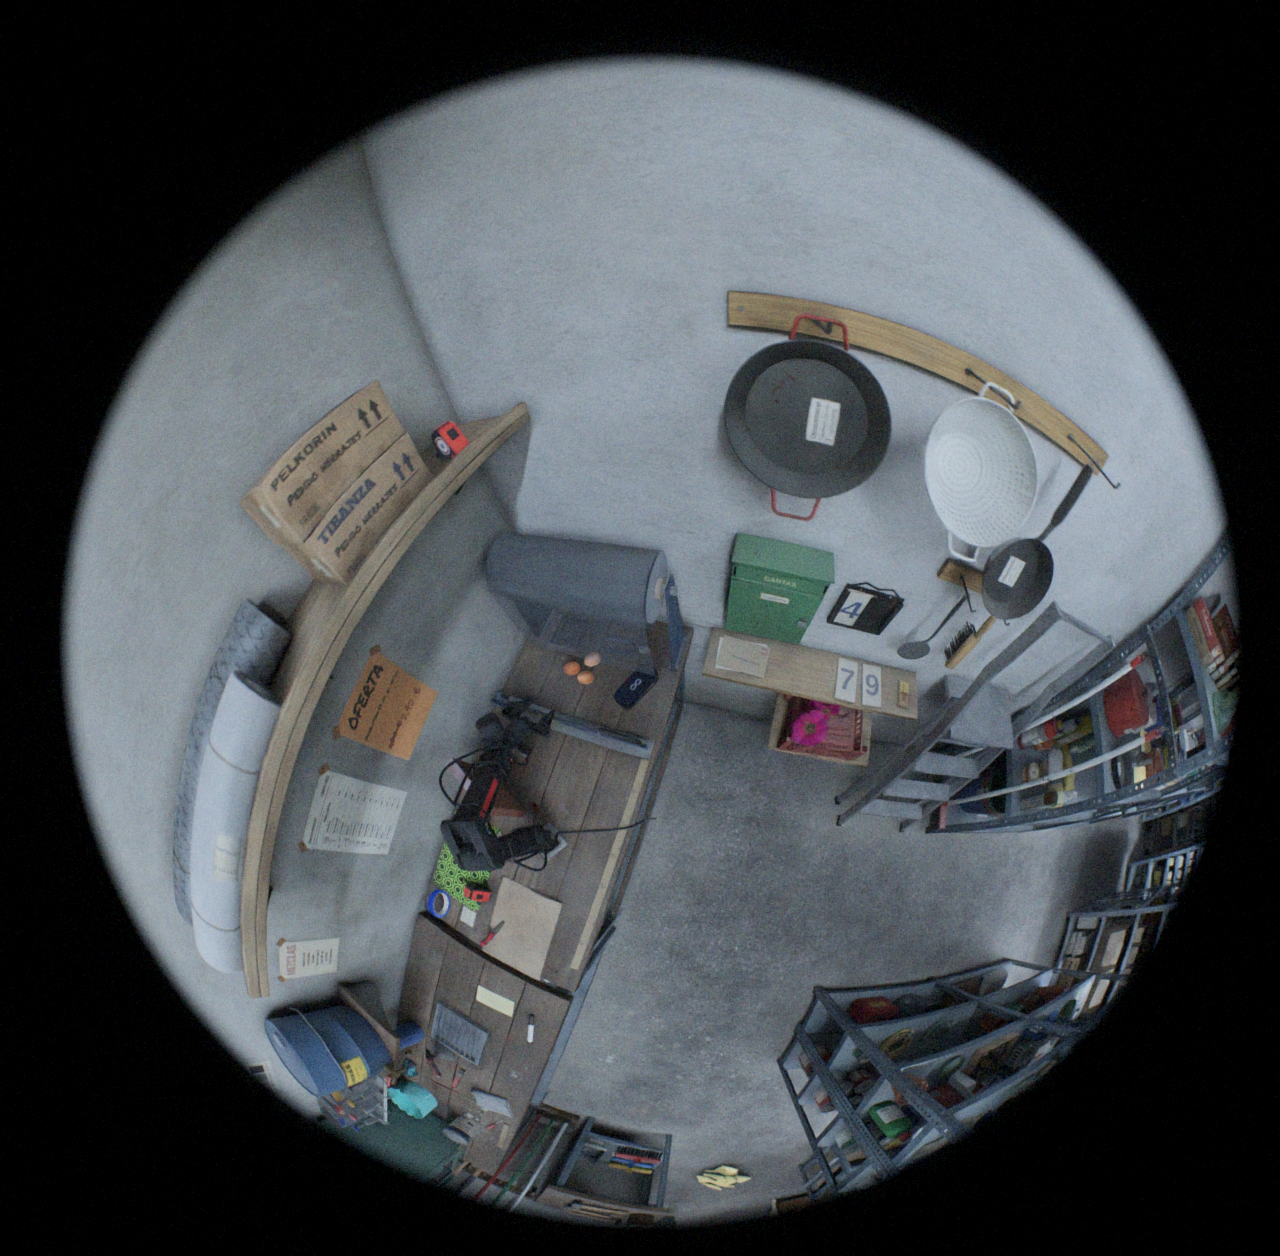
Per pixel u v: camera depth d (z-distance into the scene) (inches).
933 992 27.01
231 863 4.75
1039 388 6.71
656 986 44.38
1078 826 32.78
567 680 43.46
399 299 12.06
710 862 57.77
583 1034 37.54
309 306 5.85
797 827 58.88
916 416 14.30
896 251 5.71
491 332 16.71
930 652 33.70
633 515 31.89
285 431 10.00
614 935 51.26
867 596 29.97
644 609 28.74
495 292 13.53
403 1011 18.15
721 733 71.01
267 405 7.68
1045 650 23.05
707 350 16.17
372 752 23.57
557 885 30.80
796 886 52.59
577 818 34.71
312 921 12.66
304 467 9.20
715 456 23.54
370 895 20.93
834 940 44.52
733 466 23.84
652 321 15.10
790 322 12.41
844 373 12.59
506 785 37.13
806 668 40.75
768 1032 34.52
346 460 11.55
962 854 46.36
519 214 7.81
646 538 34.30
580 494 31.16
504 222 8.23
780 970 43.15
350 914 17.54
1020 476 9.80
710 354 16.37
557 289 13.51
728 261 10.30
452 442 18.21
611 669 43.64
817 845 56.23
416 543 25.39
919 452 16.31
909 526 21.79
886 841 53.40
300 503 9.69
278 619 13.71
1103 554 10.28
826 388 13.70
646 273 12.02
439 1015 18.63
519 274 12.31
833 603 33.48
